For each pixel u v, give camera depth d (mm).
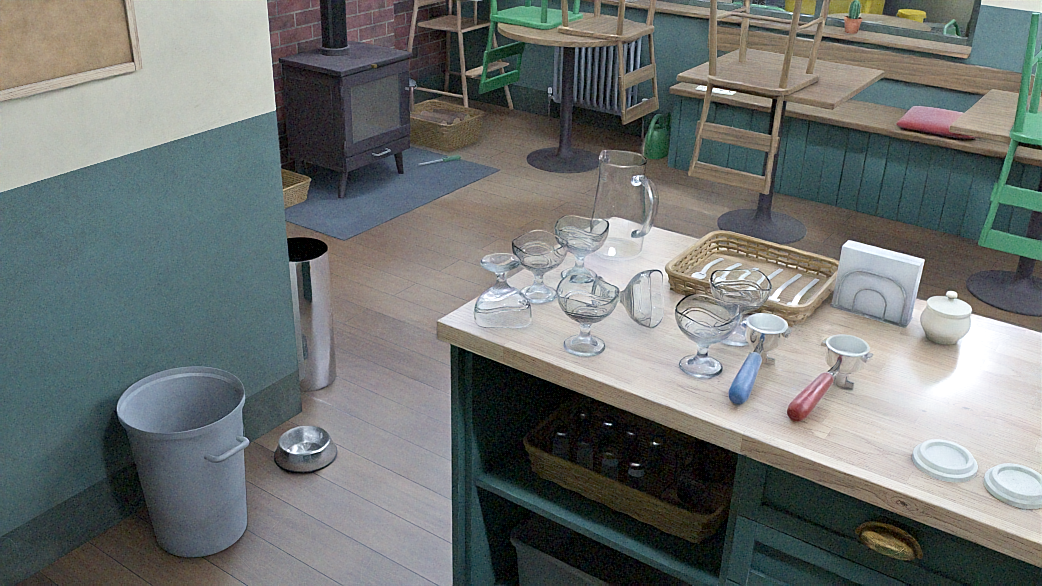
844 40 4983
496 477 2061
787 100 4011
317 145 4819
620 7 4728
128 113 2356
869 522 1506
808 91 4056
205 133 2563
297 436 3016
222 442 2445
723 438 1563
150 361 2621
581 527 1927
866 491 1446
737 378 1616
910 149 4620
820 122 4783
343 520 2716
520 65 5607
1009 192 3577
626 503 1932
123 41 2274
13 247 2206
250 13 2574
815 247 4468
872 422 1573
